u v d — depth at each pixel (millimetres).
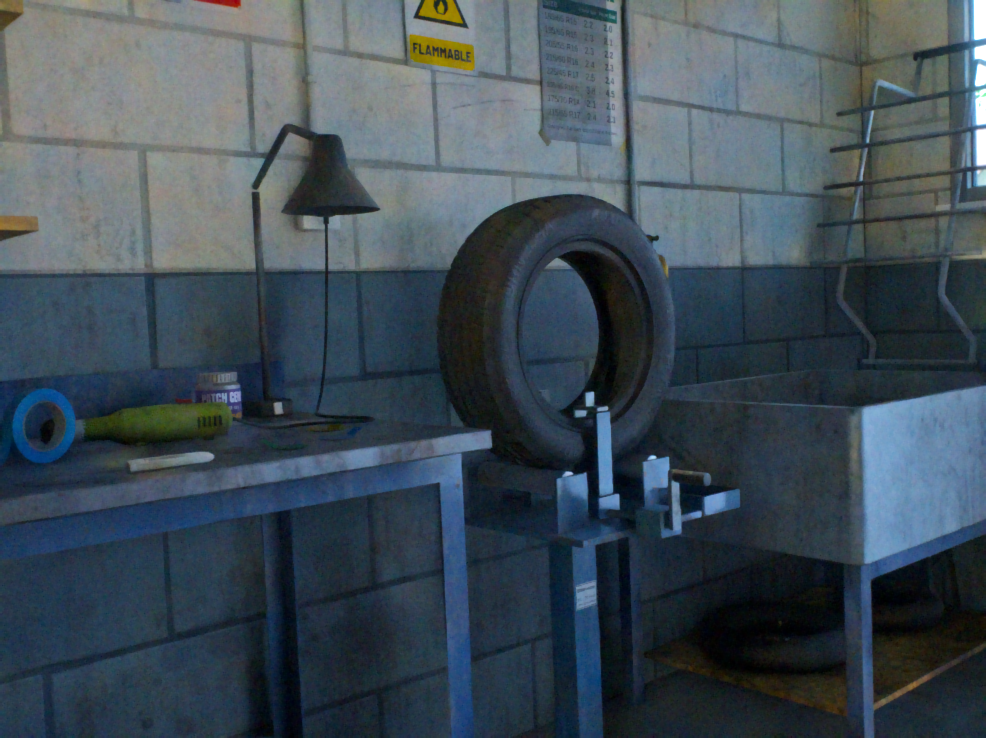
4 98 1708
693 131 2895
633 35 2726
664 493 2093
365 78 2173
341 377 2147
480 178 2385
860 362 3114
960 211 2754
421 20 2259
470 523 2073
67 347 1780
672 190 2840
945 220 3299
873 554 2153
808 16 3266
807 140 3272
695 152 2902
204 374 1781
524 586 2497
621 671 2731
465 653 1592
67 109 1773
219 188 1959
